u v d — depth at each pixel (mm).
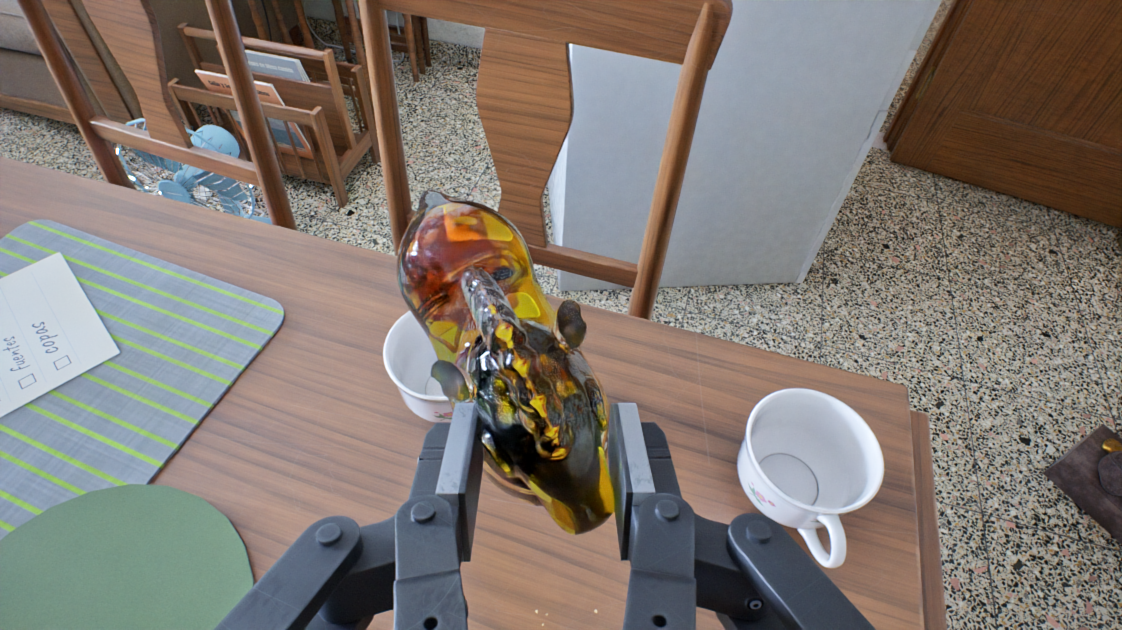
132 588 371
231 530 397
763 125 1203
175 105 1722
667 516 129
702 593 131
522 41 649
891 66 1123
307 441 444
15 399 450
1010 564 1156
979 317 1545
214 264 548
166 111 901
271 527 404
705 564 127
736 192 1333
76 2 1398
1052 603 1112
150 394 459
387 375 482
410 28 1974
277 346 495
